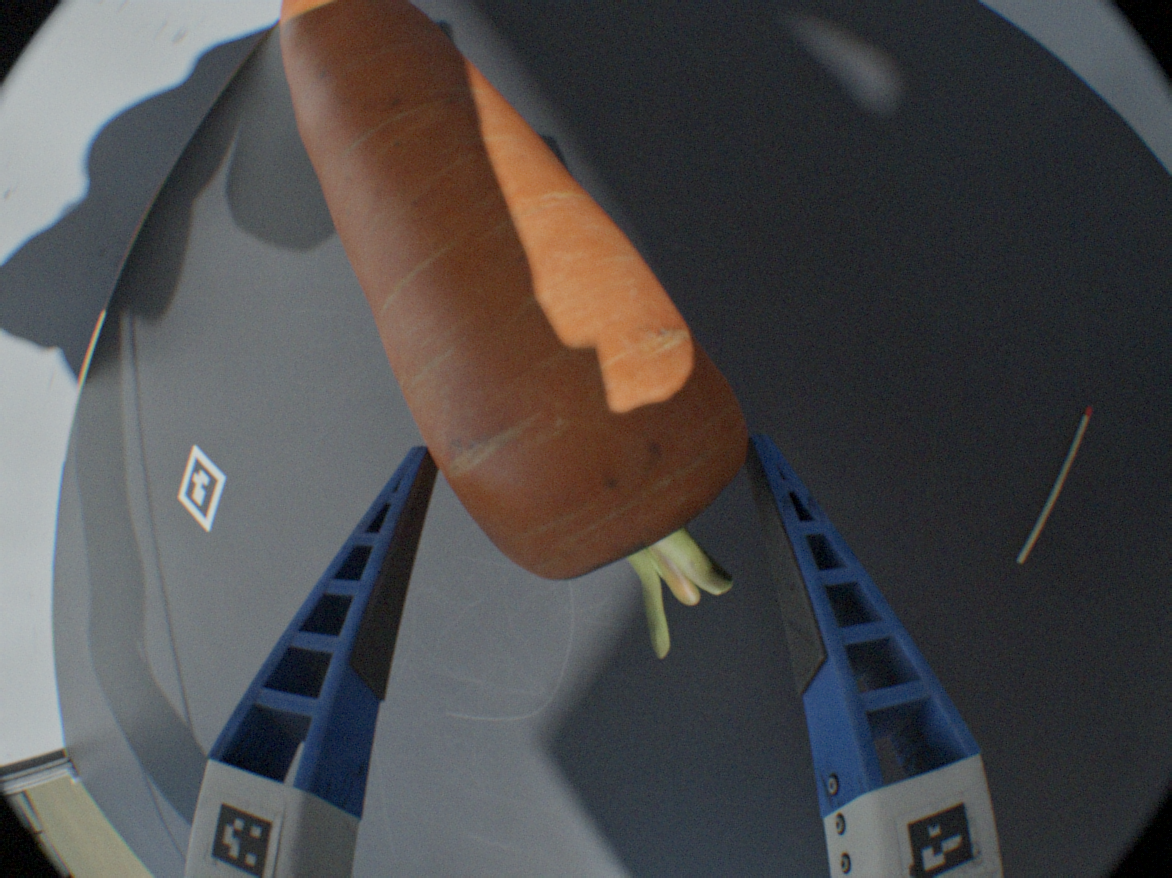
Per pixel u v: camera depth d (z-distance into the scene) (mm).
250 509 271
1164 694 149
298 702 62
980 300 206
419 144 86
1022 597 193
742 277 229
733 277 230
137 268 315
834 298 221
